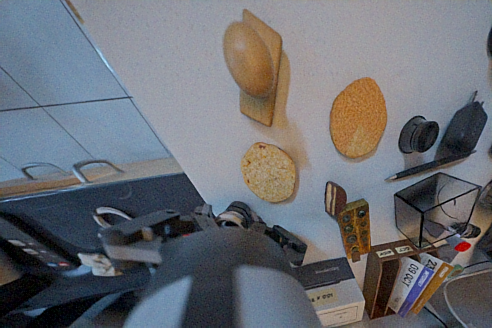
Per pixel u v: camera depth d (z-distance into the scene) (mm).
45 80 509
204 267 52
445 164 238
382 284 404
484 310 483
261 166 184
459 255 432
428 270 291
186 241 74
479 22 147
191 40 124
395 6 132
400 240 336
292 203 233
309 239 287
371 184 237
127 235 90
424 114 189
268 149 173
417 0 132
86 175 490
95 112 574
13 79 497
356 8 129
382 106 167
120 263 93
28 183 478
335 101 159
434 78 168
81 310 405
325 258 331
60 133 591
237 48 89
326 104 165
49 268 418
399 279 366
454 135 185
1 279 359
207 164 180
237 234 82
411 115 187
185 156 172
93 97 550
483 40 156
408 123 188
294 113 165
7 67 481
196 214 139
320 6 125
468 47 157
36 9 432
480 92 185
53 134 590
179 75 134
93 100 555
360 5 128
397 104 177
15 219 326
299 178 211
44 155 622
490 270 542
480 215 335
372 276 348
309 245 297
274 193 208
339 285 278
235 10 119
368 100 161
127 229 93
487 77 176
